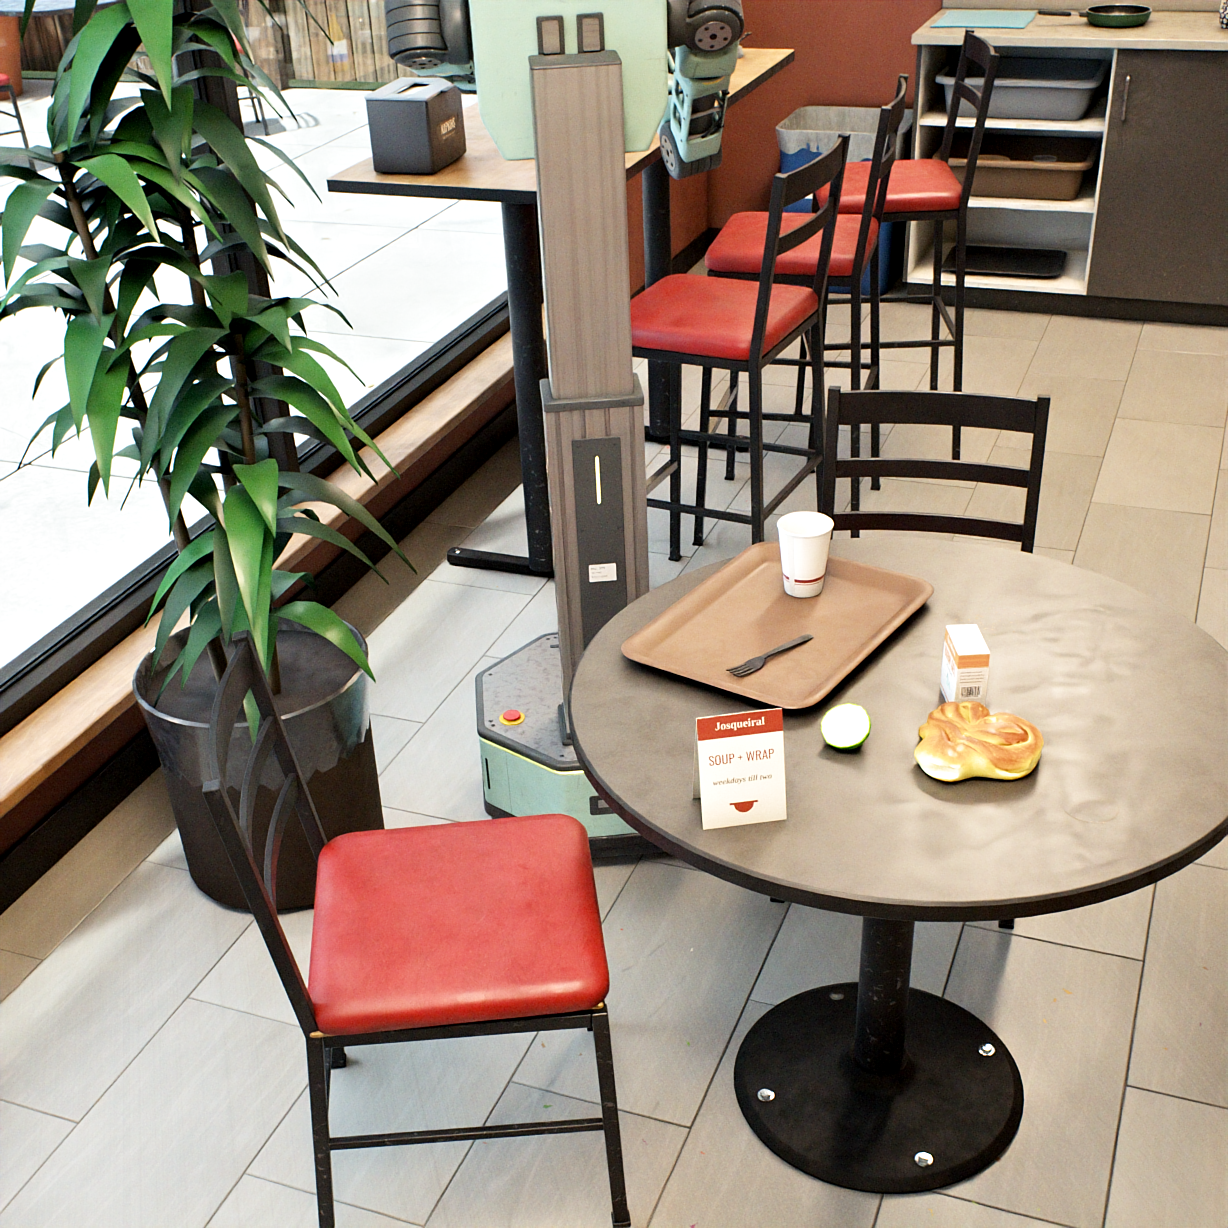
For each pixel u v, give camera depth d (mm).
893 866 1761
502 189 3145
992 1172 2326
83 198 2319
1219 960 2686
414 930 2130
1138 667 2090
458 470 4440
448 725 3420
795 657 2147
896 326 5426
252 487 2401
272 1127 2464
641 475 2592
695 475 4462
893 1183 2300
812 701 2017
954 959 2721
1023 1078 2479
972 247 5721
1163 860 1749
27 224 2183
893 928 2261
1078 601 2247
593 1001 2047
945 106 5390
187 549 2590
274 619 2639
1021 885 1723
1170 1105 2419
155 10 2189
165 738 2708
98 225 2352
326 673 2847
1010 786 1878
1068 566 2337
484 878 2218
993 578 2316
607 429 2548
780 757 1815
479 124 3637
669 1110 2457
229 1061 2590
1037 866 1749
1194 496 4201
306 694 2789
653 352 3295
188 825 2839
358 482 3785
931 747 1893
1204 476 4303
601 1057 2094
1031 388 4895
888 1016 2357
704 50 2442
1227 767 1891
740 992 2673
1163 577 3833
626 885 2929
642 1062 2546
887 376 5034
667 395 4564
